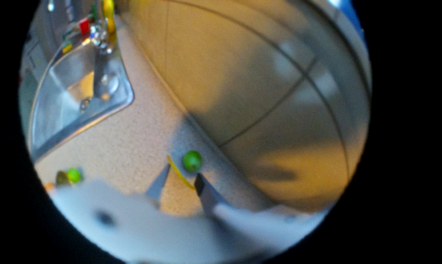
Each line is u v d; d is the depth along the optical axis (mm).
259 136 77
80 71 308
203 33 83
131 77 205
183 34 104
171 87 191
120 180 85
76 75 295
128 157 112
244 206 85
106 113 138
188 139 152
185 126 165
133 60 242
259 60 57
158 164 118
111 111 143
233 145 112
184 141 148
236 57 70
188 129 162
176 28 109
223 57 79
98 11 142
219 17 65
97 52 238
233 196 99
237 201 93
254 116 75
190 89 139
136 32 273
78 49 248
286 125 53
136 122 149
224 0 54
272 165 70
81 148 83
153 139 140
